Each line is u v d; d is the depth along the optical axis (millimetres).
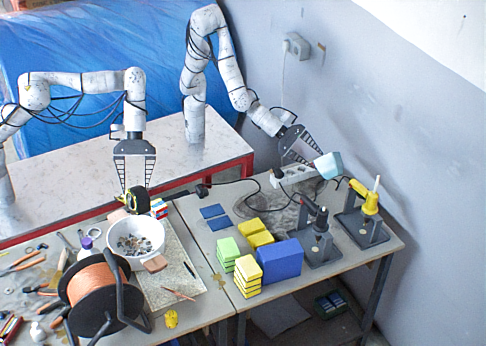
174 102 3173
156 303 1972
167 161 2502
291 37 2681
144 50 3061
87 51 2960
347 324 2629
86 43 2968
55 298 1980
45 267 2081
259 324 2610
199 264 2114
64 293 1820
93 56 2964
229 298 2013
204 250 2166
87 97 2959
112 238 2131
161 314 1945
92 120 3009
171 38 3122
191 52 2190
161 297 1992
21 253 2127
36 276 2049
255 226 2235
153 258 2022
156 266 1995
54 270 2072
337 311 2642
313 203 2107
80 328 1754
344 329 2608
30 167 2443
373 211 2158
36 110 1826
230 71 2081
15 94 2824
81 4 3165
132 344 1855
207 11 2029
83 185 2369
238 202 2369
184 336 2554
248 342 2542
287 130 2141
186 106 2490
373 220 2302
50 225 2213
